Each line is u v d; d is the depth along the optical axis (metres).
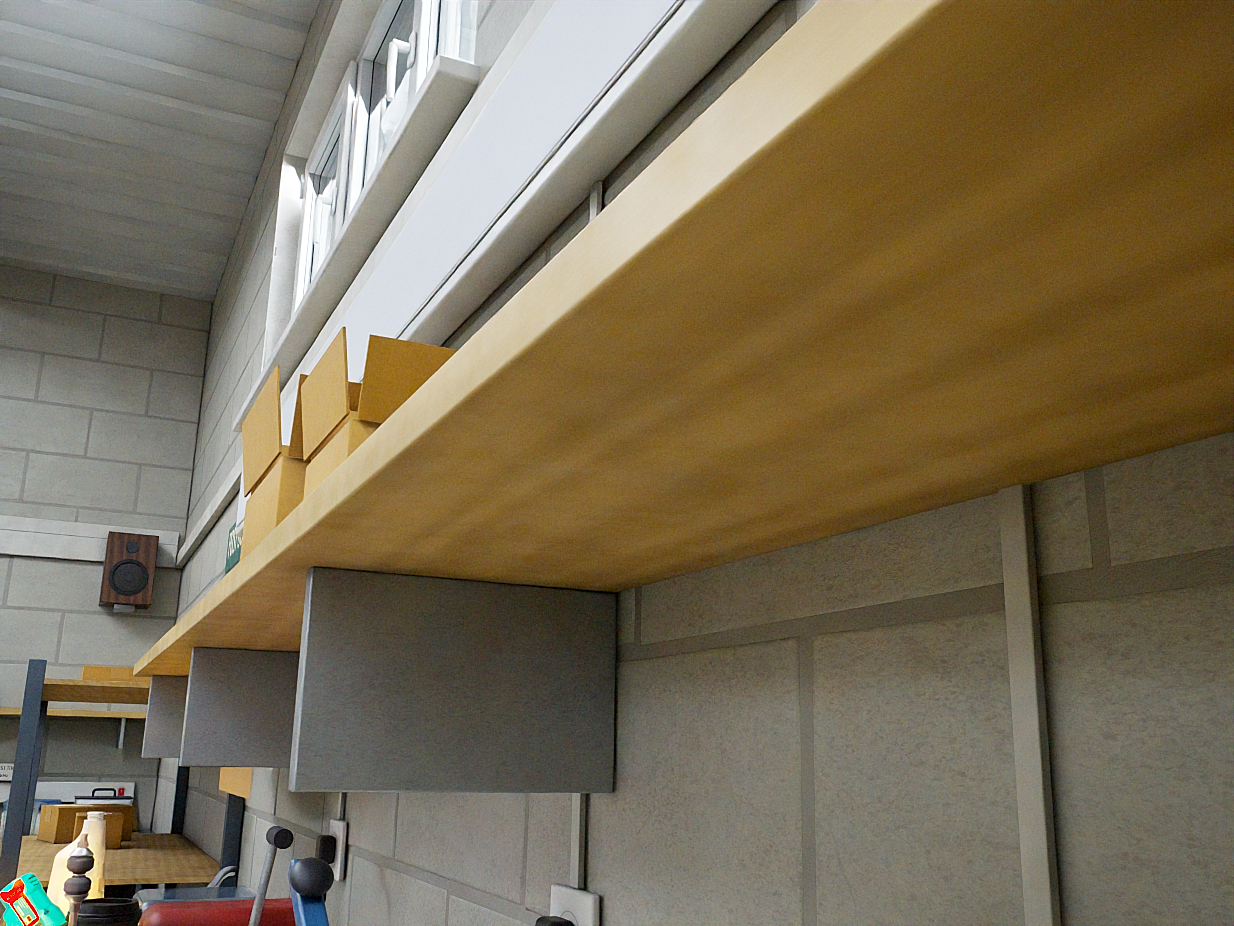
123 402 5.023
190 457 5.100
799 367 0.376
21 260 4.876
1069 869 0.488
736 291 0.316
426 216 1.461
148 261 4.894
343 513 0.630
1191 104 0.221
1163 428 0.436
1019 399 0.405
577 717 0.884
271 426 1.125
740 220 0.273
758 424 0.443
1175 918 0.440
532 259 1.234
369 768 0.806
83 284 5.053
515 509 0.610
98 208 4.383
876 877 0.600
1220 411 0.413
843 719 0.642
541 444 0.479
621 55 0.923
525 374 0.389
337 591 0.822
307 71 3.186
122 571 4.705
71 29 3.281
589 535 0.679
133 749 4.750
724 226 0.277
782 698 0.699
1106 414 0.420
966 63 0.210
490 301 1.354
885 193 0.259
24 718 2.401
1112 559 0.488
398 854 1.405
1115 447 0.464
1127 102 0.221
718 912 0.733
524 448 0.486
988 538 0.556
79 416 4.929
